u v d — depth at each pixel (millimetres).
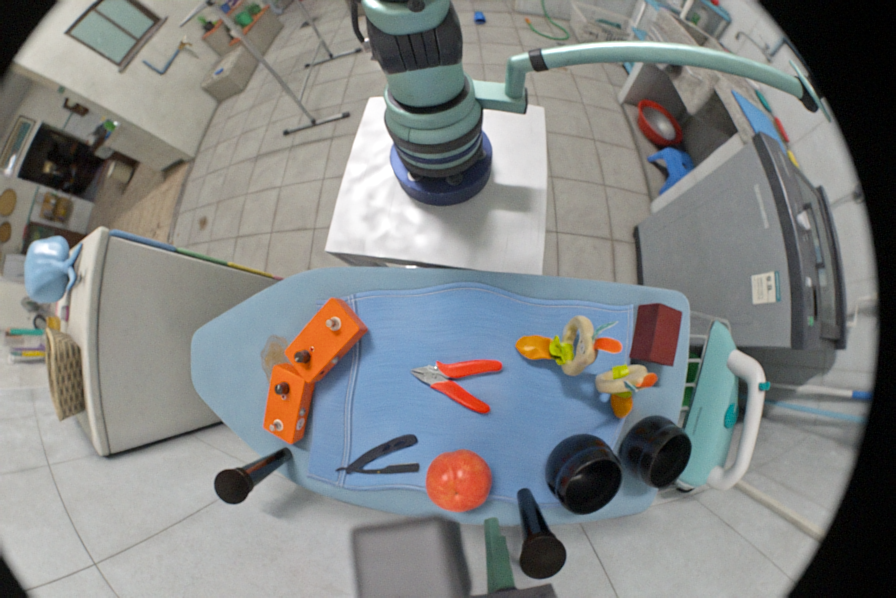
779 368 363
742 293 363
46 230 1626
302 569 230
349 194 482
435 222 446
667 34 333
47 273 223
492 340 345
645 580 143
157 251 415
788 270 177
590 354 239
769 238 232
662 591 108
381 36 139
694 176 604
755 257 298
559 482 245
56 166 2649
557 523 307
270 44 1661
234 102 1654
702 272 547
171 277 463
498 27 1198
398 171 417
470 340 350
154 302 422
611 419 301
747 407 160
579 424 313
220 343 441
